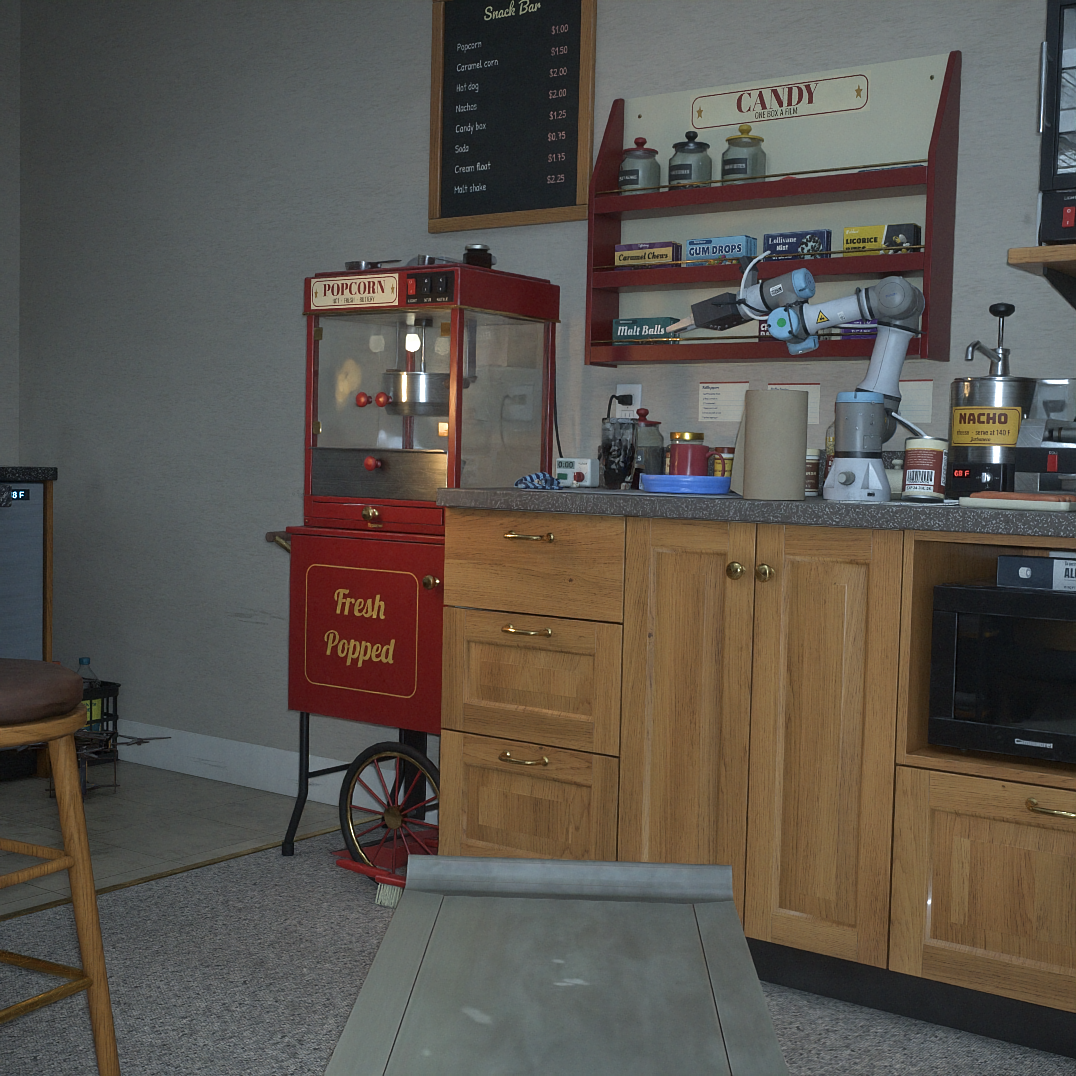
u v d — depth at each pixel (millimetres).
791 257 3193
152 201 4535
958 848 2507
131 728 4658
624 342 3445
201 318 4425
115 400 4668
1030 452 2687
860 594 2601
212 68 4362
